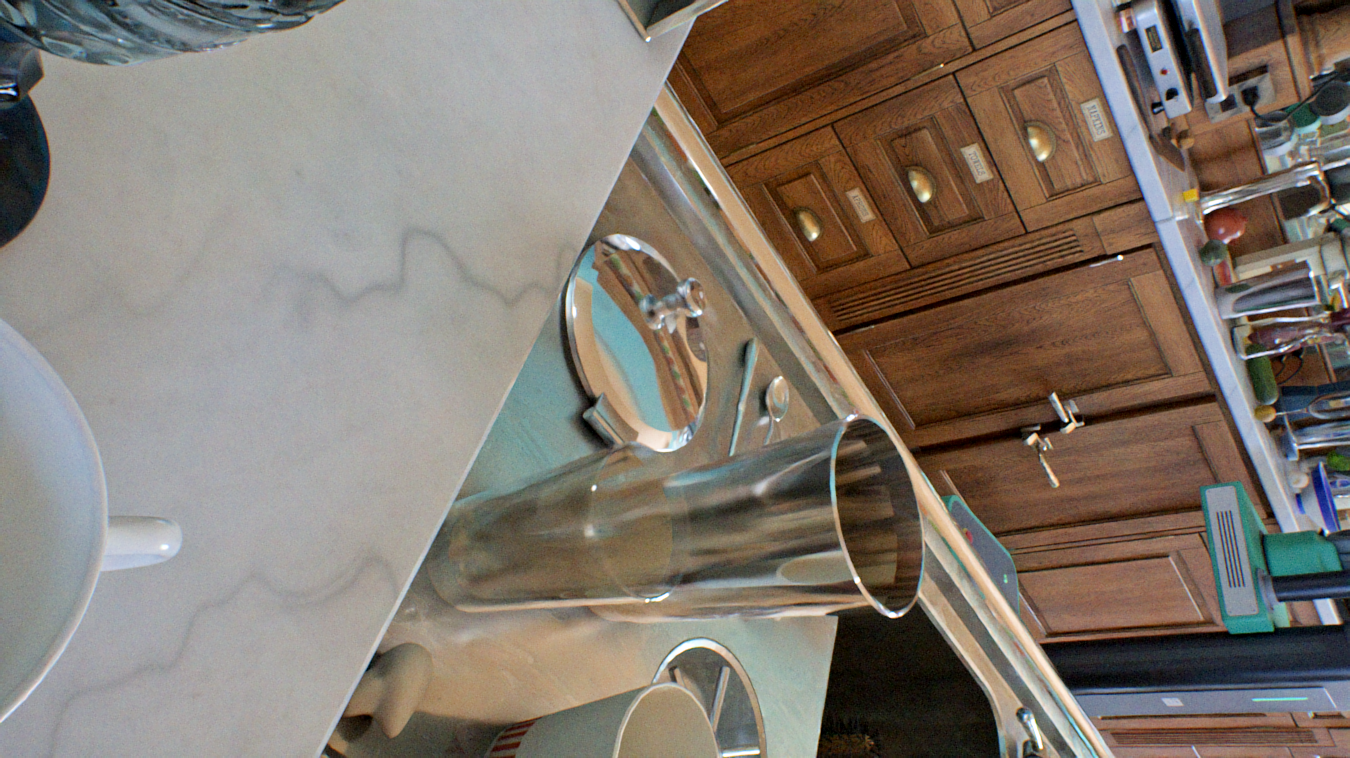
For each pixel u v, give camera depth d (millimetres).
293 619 299
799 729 740
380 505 332
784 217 2337
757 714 702
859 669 1083
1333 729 3238
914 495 554
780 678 734
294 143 337
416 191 375
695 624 663
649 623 624
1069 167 2084
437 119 393
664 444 664
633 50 522
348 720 445
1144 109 1982
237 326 305
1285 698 2200
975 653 1048
